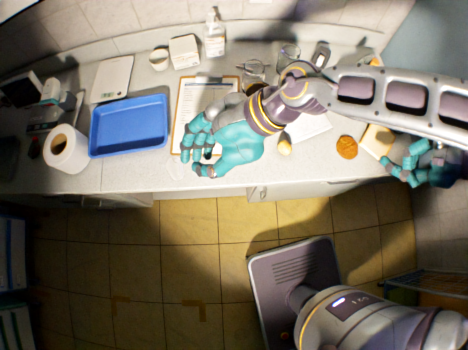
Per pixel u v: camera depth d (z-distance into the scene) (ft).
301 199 5.121
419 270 4.012
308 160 2.315
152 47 2.803
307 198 5.120
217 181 2.297
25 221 4.593
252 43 2.781
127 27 2.474
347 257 4.686
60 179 2.381
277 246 4.537
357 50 2.729
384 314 1.308
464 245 2.871
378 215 4.900
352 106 0.801
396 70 0.638
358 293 1.958
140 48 2.789
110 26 2.400
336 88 0.843
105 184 2.339
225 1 2.250
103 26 2.374
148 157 2.400
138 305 4.596
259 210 5.101
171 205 5.215
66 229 5.134
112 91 2.603
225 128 1.335
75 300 4.616
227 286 4.672
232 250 4.887
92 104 2.640
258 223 5.024
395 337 1.118
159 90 2.630
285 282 3.804
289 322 3.585
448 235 3.434
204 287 4.686
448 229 3.457
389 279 4.061
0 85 1.895
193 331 4.403
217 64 2.698
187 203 5.213
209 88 2.582
